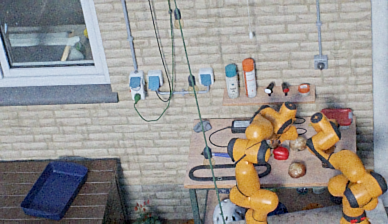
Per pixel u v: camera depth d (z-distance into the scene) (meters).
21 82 6.568
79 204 6.415
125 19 6.053
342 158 5.335
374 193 5.258
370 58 6.095
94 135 6.668
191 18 6.042
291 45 6.089
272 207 5.559
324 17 5.947
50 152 6.794
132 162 6.784
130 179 6.878
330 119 5.757
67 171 6.619
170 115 6.508
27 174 6.675
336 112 6.283
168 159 6.734
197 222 6.251
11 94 6.535
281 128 5.702
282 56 6.144
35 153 6.812
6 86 6.601
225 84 6.313
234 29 6.058
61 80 6.527
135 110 6.510
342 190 5.549
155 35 6.138
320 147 5.527
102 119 6.578
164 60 6.245
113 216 6.633
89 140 6.702
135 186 6.910
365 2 5.862
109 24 6.121
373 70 6.251
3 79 6.569
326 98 6.308
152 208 7.022
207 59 6.209
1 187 6.612
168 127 6.568
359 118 6.378
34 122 6.648
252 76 6.129
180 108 6.462
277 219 5.956
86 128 6.638
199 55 6.200
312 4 5.904
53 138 6.721
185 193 6.906
